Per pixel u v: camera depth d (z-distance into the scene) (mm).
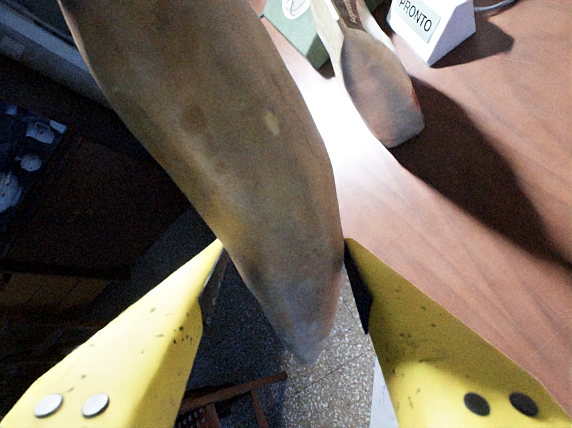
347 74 253
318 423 1175
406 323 77
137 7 74
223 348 1568
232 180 92
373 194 369
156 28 76
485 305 274
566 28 294
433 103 354
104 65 81
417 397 60
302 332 120
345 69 248
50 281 1963
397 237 338
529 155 284
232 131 88
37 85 1398
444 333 73
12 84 1282
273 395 1323
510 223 279
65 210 1651
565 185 263
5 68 1314
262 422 1068
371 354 1126
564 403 229
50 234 1727
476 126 319
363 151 394
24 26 1320
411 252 324
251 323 1502
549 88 289
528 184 279
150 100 80
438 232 314
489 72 326
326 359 1224
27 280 1872
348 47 226
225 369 1523
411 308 82
